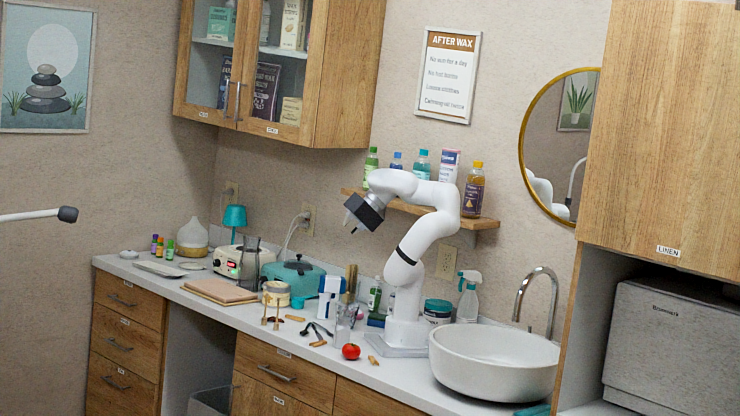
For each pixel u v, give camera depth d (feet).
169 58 13.511
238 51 12.453
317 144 11.755
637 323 8.572
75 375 13.469
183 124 13.893
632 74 7.879
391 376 9.960
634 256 8.008
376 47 12.128
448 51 11.479
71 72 12.502
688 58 7.564
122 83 13.074
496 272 11.185
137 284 12.526
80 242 13.109
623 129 7.952
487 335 10.472
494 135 11.123
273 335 10.852
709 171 7.492
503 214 11.088
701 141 7.524
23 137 12.243
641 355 8.559
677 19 7.610
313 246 13.138
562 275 10.612
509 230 11.043
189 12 13.076
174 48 13.535
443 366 9.524
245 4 12.326
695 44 7.523
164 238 14.056
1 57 11.783
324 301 11.567
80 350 13.445
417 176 11.445
